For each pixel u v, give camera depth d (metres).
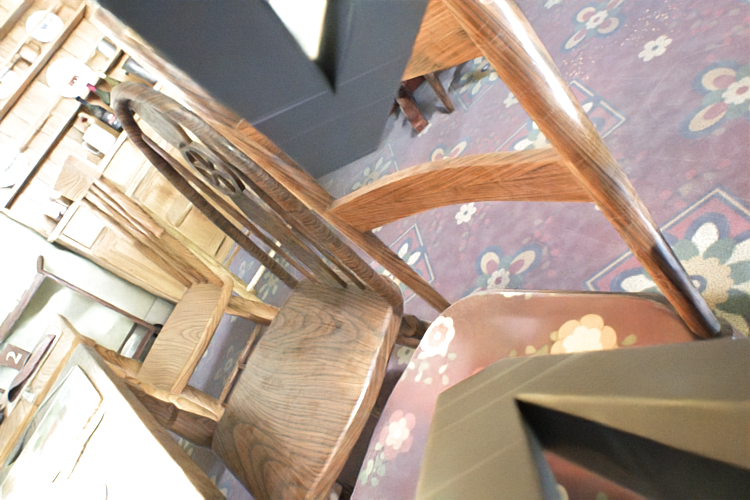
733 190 0.972
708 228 0.969
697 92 1.156
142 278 2.977
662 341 0.454
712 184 1.010
